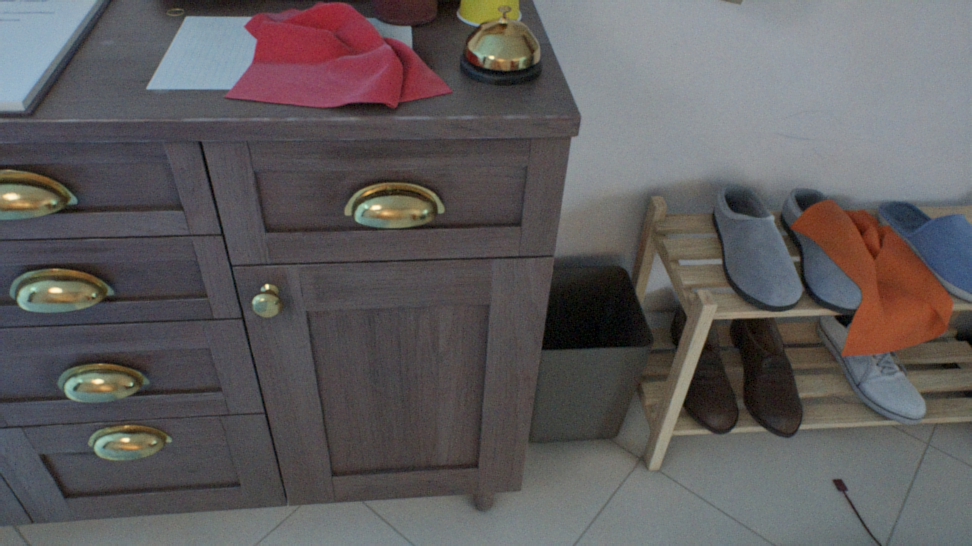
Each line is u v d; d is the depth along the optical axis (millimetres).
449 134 669
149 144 670
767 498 1276
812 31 1108
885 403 1282
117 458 925
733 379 1354
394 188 721
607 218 1310
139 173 697
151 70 704
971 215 1291
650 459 1291
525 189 744
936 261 1138
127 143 667
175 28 783
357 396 945
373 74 697
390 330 870
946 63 1168
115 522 1194
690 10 1067
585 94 1141
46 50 701
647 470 1309
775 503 1269
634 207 1299
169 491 1031
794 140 1237
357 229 760
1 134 629
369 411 967
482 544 1187
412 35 796
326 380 918
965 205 1372
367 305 829
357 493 1078
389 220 719
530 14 857
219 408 922
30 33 729
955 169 1312
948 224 1139
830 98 1189
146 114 638
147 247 746
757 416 1273
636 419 1397
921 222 1240
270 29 726
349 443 1009
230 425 946
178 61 720
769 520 1243
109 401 894
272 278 789
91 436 930
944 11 1109
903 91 1194
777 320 1515
